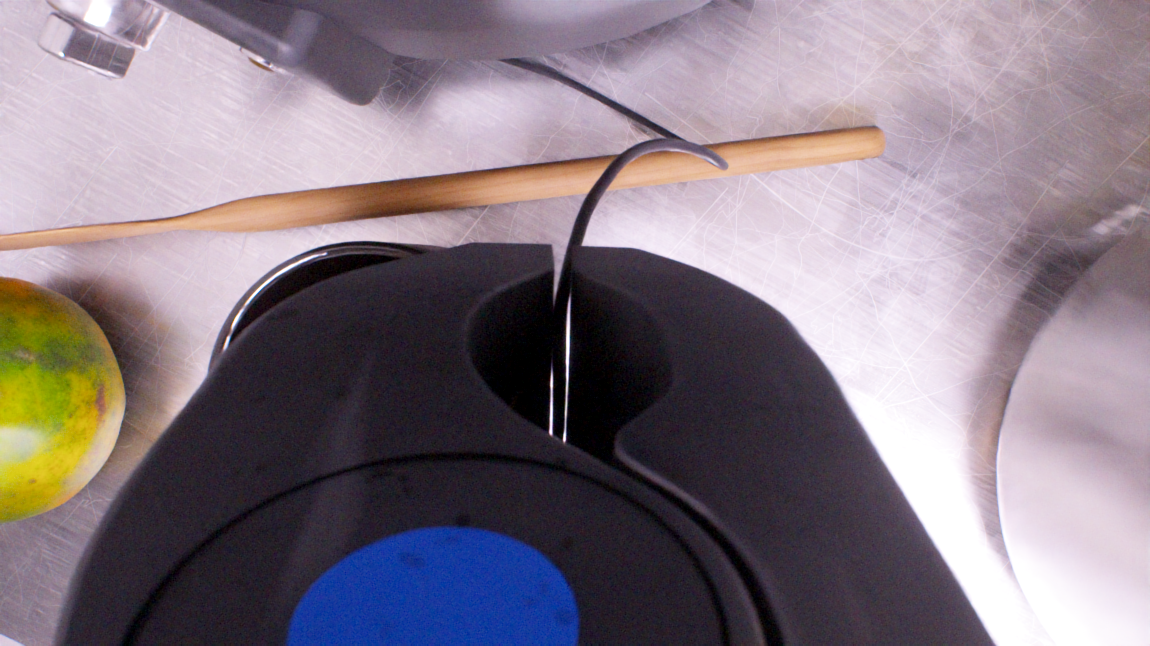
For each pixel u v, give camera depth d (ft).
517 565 0.192
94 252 0.984
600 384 0.384
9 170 0.973
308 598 0.180
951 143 0.980
